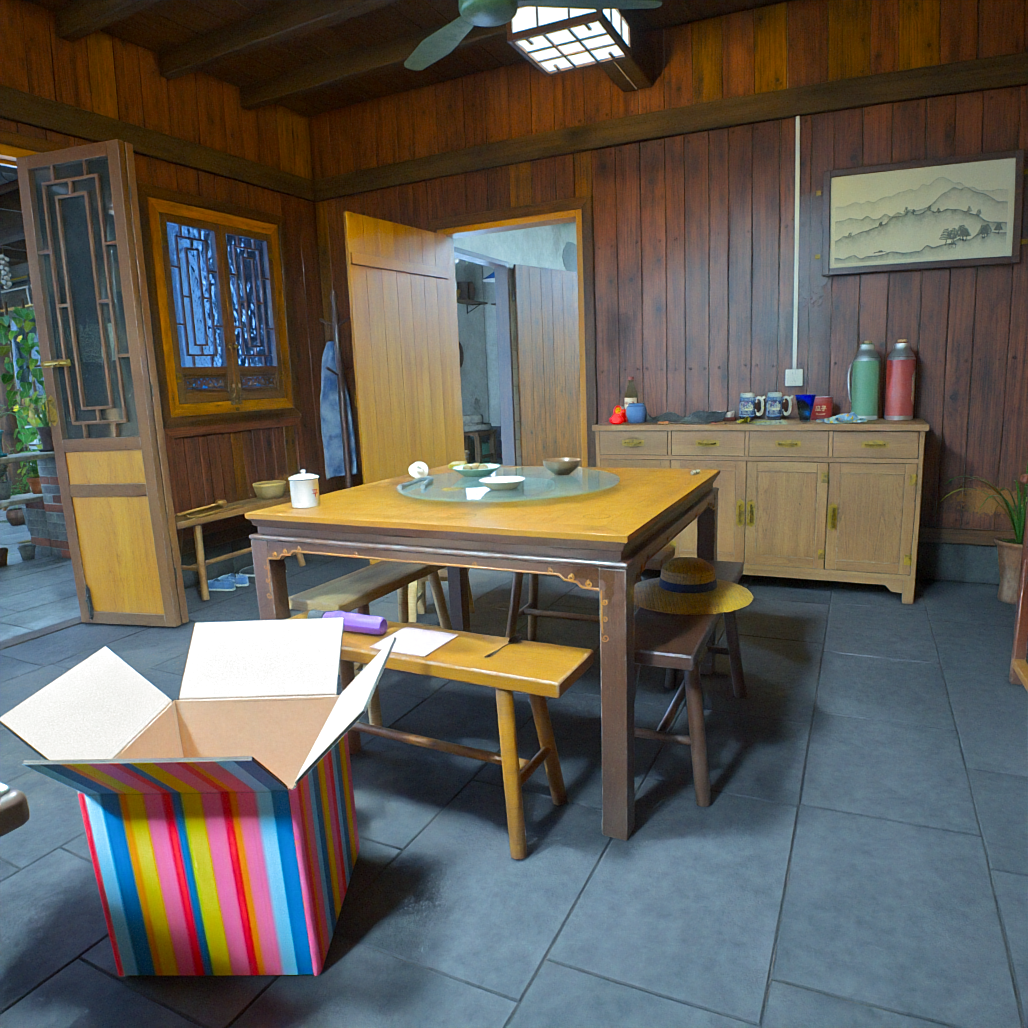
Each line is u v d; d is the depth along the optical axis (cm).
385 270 408.5
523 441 620.9
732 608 199.0
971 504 357.6
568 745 220.4
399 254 417.8
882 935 137.8
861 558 341.8
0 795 67.7
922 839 166.3
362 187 472.0
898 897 147.9
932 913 142.5
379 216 474.1
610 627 163.4
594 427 386.0
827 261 360.5
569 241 712.2
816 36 345.7
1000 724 218.1
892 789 187.6
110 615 349.1
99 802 125.8
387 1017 124.8
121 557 342.0
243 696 164.8
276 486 437.8
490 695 258.2
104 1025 122.9
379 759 216.1
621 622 161.9
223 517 399.4
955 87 322.6
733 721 230.7
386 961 137.9
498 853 170.2
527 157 419.7
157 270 384.3
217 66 396.3
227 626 174.8
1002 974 125.7
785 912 146.1
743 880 156.6
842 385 373.5
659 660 171.6
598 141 400.1
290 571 445.6
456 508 199.8
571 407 666.8
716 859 164.2
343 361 509.6
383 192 469.3
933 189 334.7
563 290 641.1
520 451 632.8
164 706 160.0
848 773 196.6
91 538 343.4
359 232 388.2
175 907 130.3
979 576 362.1
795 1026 119.0
